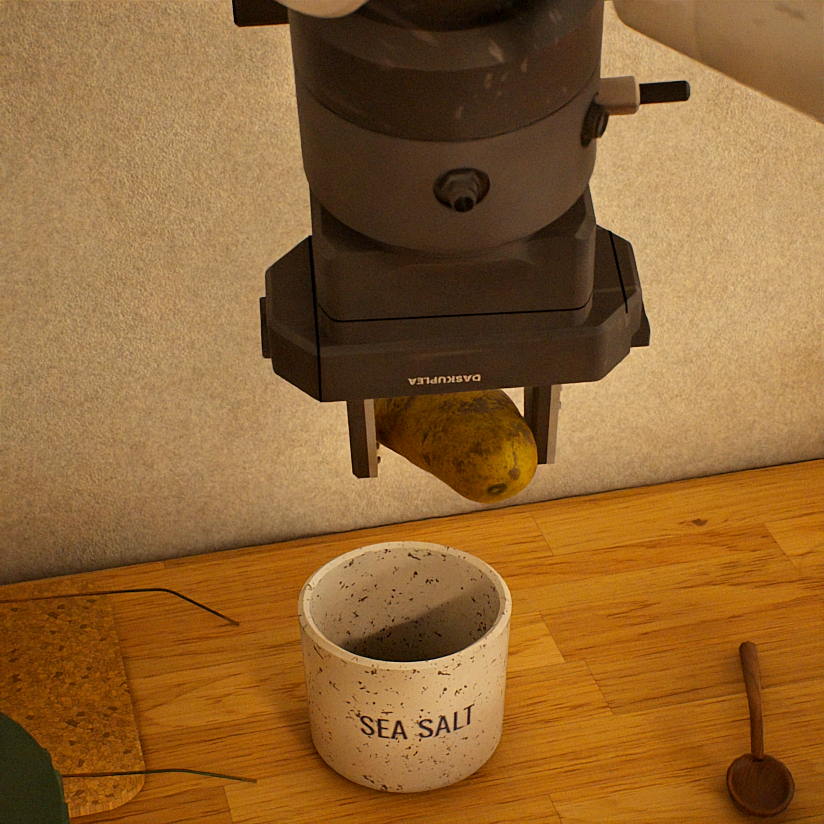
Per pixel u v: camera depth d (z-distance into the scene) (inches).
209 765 35.59
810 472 43.64
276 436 40.66
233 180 37.52
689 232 40.65
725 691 37.18
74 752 35.68
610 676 37.60
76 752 35.67
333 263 23.03
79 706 36.78
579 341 24.19
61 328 38.20
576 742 35.99
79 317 38.18
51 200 36.82
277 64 36.56
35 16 34.99
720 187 40.29
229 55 36.24
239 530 41.62
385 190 21.49
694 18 17.26
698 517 42.18
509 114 20.65
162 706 37.03
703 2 17.07
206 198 37.57
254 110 36.91
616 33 37.96
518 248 22.94
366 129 20.96
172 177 37.18
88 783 34.96
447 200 21.52
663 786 34.95
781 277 41.79
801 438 44.13
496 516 42.31
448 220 21.62
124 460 40.05
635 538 41.54
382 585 36.33
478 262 23.06
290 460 41.05
